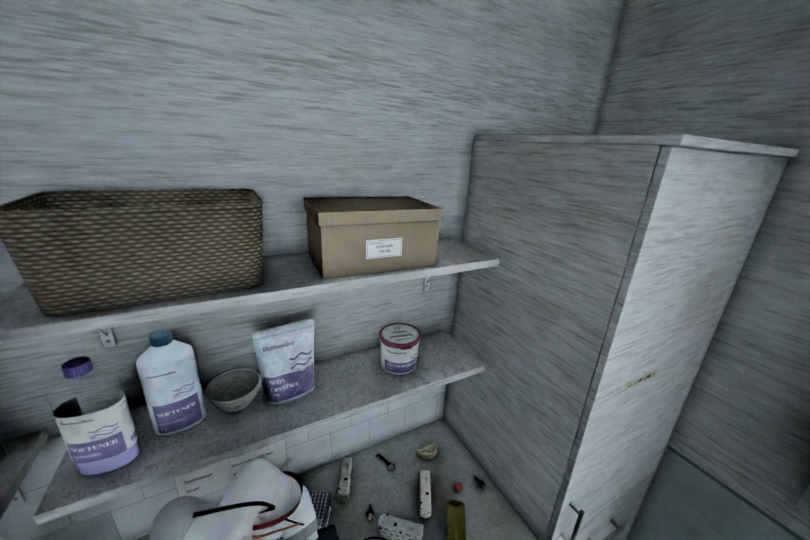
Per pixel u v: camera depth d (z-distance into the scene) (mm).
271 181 808
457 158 1039
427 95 925
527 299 917
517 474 1042
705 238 770
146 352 693
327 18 753
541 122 1153
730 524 1067
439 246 1023
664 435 1141
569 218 772
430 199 1041
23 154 600
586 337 770
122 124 649
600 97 1251
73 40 583
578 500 945
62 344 718
